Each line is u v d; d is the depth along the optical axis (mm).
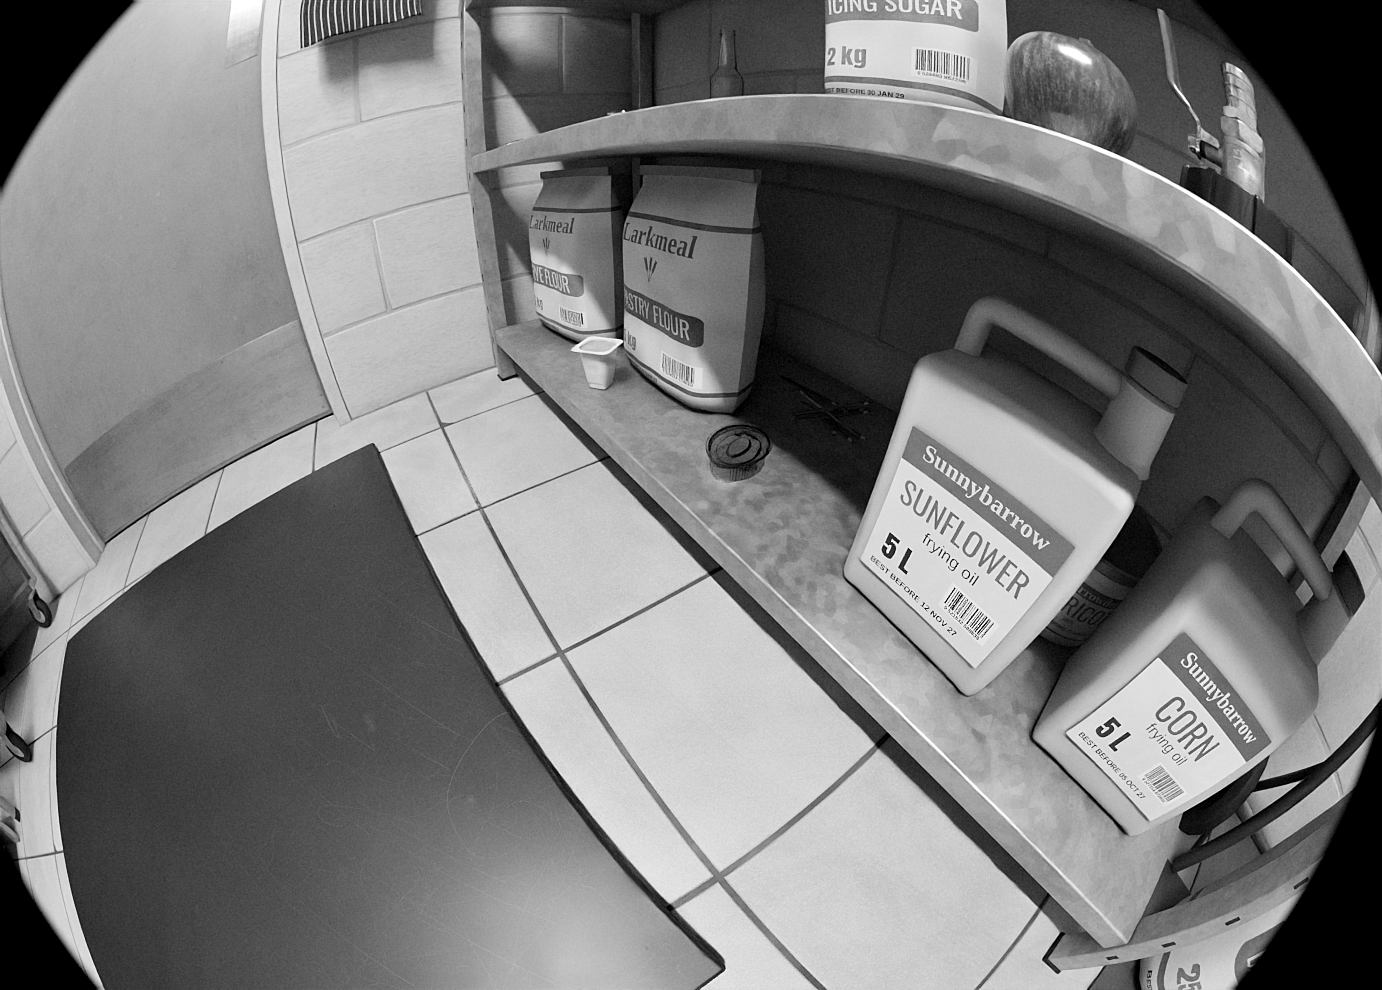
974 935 244
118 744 266
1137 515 317
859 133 168
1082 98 77
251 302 658
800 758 419
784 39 458
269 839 277
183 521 659
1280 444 155
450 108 618
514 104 682
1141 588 225
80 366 367
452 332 949
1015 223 381
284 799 317
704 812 381
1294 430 130
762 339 872
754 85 563
